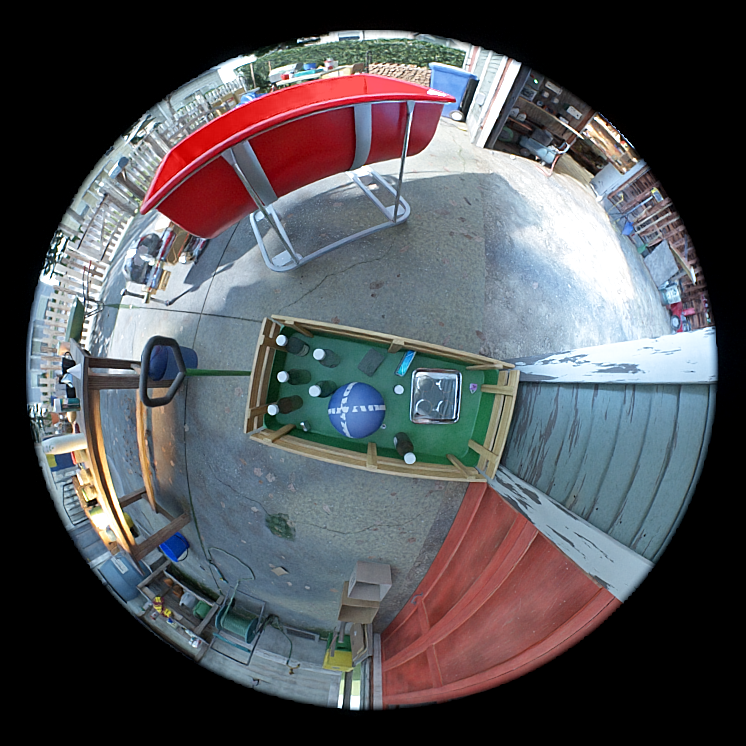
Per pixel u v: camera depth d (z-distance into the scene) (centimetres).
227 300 108.9
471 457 78.2
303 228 110.5
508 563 46.2
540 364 56.1
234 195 41.4
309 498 104.7
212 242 110.9
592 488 25.1
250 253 110.1
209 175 28.4
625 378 22.4
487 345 107.6
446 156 114.1
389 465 63.5
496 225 110.8
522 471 54.4
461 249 109.7
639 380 18.1
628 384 22.2
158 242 72.2
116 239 104.0
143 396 22.0
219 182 33.0
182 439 105.7
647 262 103.3
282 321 64.3
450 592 66.7
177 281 109.9
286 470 105.4
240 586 99.9
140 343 108.3
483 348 107.6
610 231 114.4
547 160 100.9
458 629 38.9
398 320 108.2
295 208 111.3
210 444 105.7
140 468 102.8
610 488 19.6
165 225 69.6
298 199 111.6
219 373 47.3
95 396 37.3
